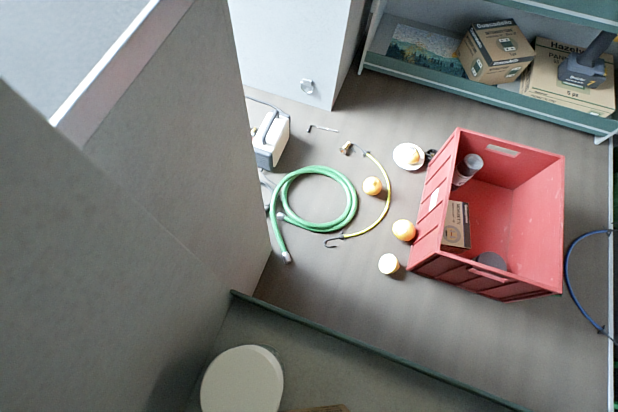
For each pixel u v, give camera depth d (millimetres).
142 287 197
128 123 212
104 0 228
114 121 199
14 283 111
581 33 1152
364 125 1204
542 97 1118
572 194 1103
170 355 289
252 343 439
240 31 1047
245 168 478
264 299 955
